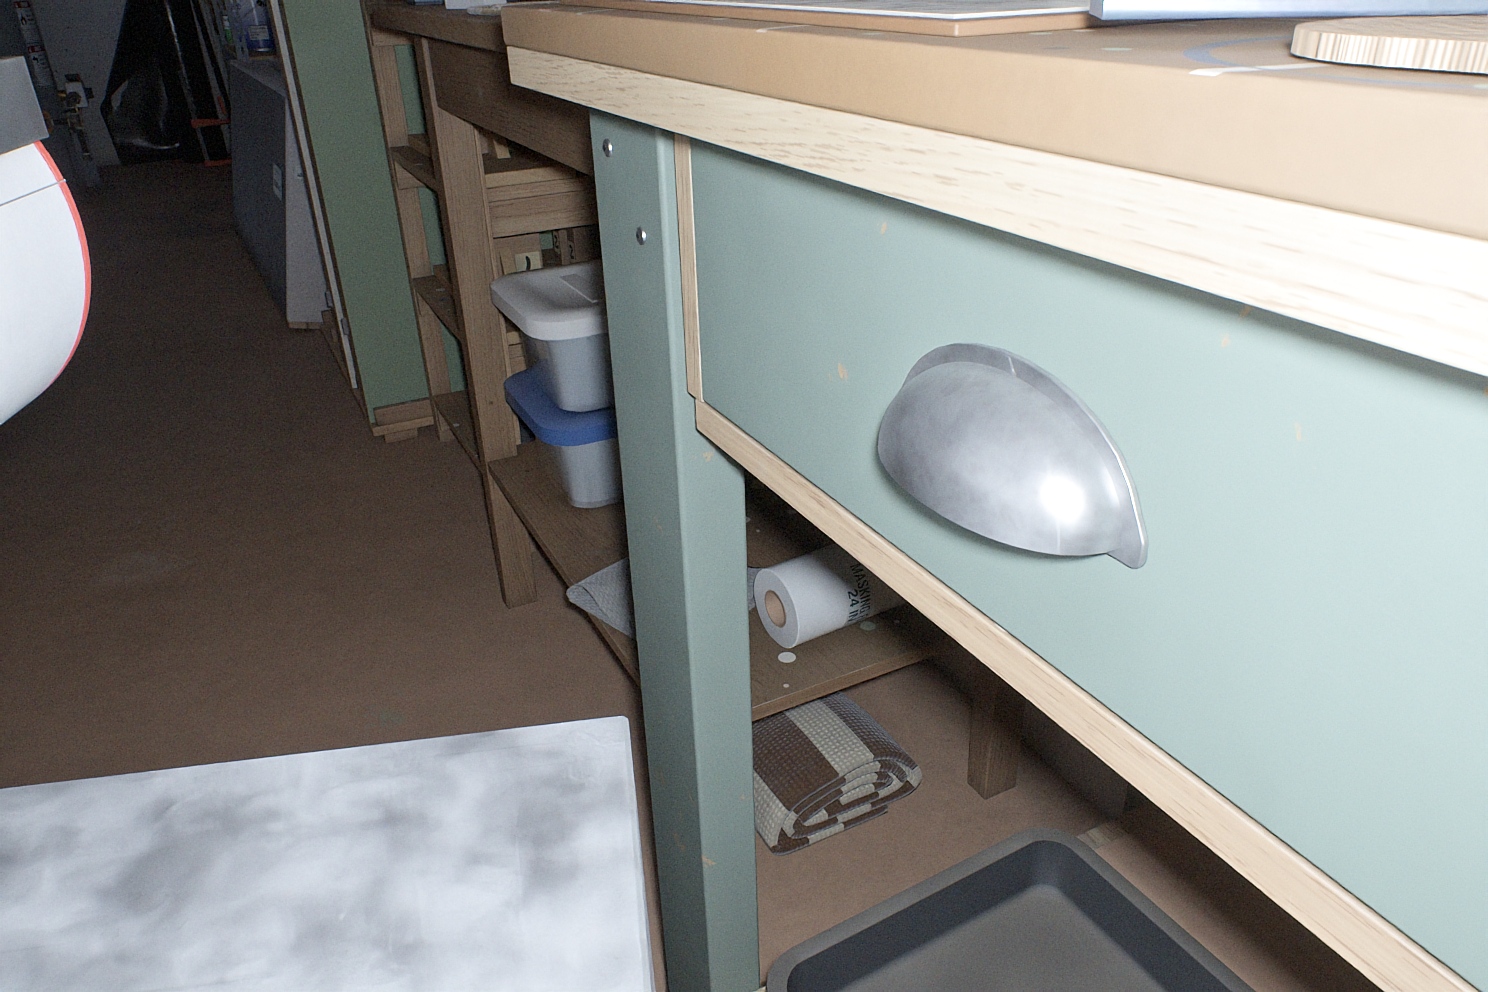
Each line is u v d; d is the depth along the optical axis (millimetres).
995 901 773
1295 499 212
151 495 1884
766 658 998
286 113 2475
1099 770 1122
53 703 1353
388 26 1131
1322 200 160
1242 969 720
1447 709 193
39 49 4064
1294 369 205
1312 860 229
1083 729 291
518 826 287
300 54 1752
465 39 860
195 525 1778
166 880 273
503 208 1468
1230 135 171
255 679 1388
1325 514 206
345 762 312
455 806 294
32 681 1397
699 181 427
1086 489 253
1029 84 208
